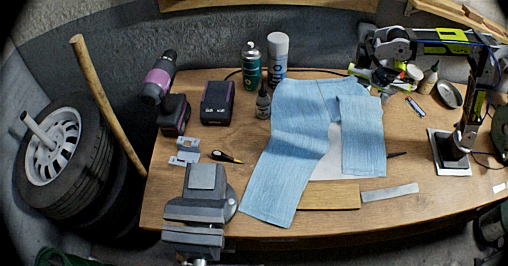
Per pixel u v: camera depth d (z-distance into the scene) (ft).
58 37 2.262
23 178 2.060
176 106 2.293
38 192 1.962
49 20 1.992
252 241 4.089
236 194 2.083
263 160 2.246
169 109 2.175
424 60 2.693
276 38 2.232
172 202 1.567
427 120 2.485
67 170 2.148
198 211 1.509
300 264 4.280
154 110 3.708
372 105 2.488
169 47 2.704
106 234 3.356
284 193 2.002
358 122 2.419
